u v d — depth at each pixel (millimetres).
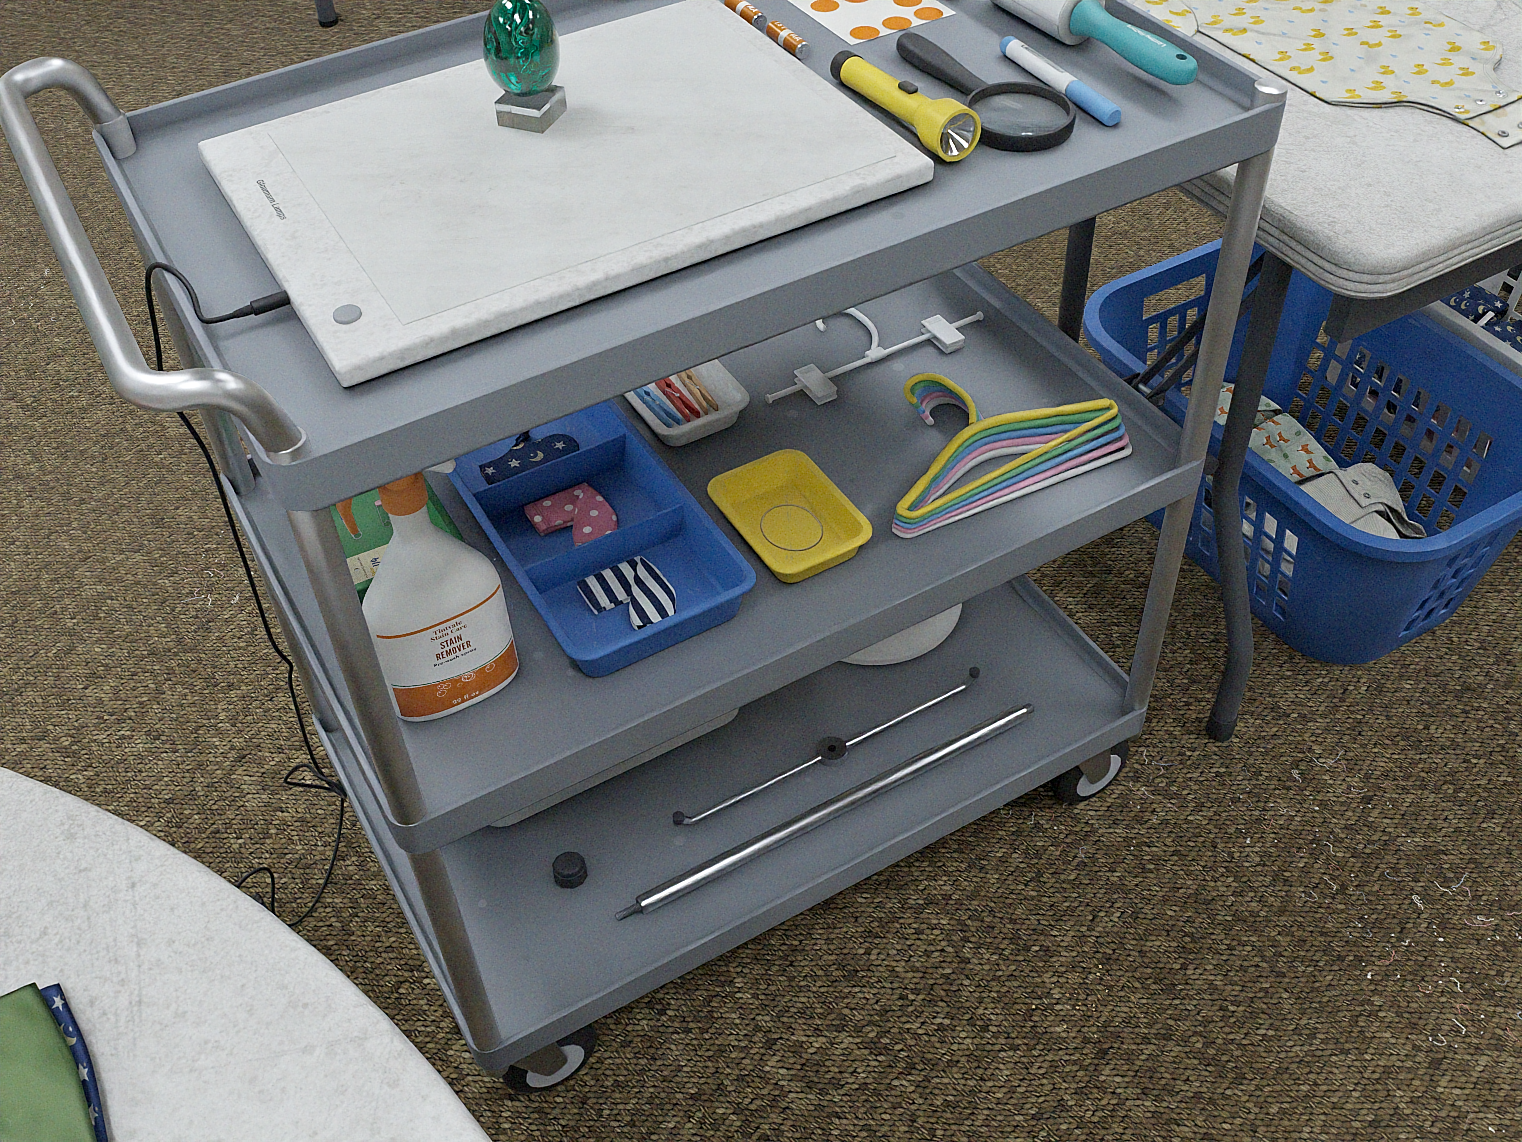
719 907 1467
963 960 1585
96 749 1823
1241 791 1725
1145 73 1180
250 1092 722
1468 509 1909
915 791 1556
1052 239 2529
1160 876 1649
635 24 1221
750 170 1054
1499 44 1419
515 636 1253
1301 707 1808
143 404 801
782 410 1449
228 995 760
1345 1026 1515
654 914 1464
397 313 947
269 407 823
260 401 817
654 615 1246
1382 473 1993
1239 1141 1436
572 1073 1490
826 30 1248
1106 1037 1517
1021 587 1748
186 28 3220
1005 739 1600
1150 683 1566
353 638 954
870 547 1313
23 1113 695
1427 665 1847
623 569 1288
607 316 973
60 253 894
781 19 1265
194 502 2135
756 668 1192
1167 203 2597
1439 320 1916
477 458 1408
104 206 2713
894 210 1050
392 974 1595
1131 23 1221
